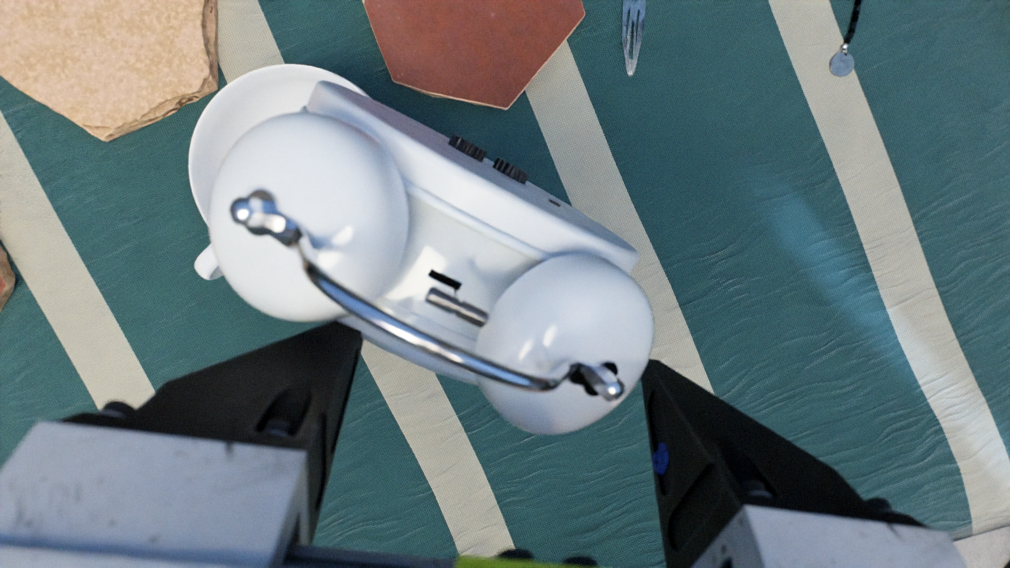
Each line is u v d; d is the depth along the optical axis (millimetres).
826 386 388
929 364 390
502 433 380
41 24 325
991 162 381
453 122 357
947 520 389
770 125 369
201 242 356
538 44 343
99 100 331
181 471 95
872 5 365
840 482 129
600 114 362
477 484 382
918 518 384
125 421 103
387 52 338
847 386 388
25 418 361
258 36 345
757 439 140
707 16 360
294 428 111
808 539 109
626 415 383
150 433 101
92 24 327
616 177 367
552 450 383
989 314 391
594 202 368
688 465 137
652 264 374
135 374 362
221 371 123
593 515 382
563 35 343
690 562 129
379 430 375
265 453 100
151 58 331
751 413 387
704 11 359
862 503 123
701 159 369
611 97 361
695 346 381
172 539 87
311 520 121
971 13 369
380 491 379
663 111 364
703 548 124
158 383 364
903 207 380
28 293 353
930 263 385
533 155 362
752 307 381
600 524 381
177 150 349
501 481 383
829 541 110
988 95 376
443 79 342
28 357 358
